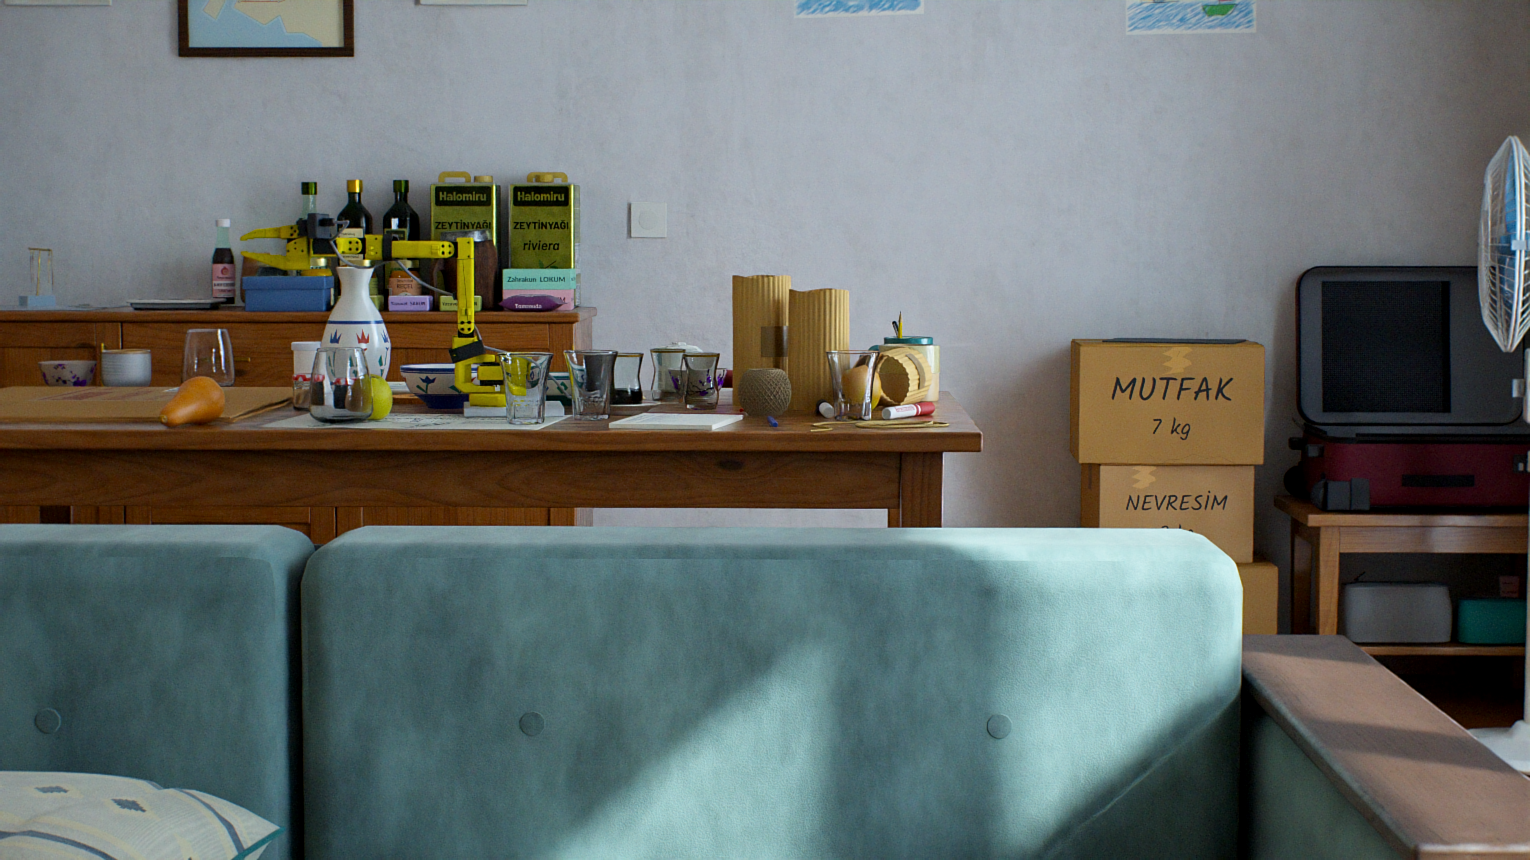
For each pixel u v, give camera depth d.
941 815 2.275
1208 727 2.265
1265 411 5.836
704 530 2.394
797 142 5.813
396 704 2.279
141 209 5.859
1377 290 5.748
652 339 5.855
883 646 2.265
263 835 2.201
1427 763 1.910
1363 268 5.717
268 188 5.849
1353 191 5.793
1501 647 5.395
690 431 3.462
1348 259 5.805
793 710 2.271
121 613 2.278
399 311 5.463
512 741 2.279
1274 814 2.202
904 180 5.814
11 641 2.282
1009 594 2.259
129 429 3.480
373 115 5.830
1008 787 2.272
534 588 2.269
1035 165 5.805
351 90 5.827
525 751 2.279
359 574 2.275
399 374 5.450
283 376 5.449
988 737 2.269
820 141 5.812
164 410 3.503
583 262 5.845
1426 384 5.734
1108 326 5.829
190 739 2.286
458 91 5.822
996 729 2.266
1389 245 5.801
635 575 2.269
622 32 5.803
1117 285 5.822
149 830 2.012
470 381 3.770
